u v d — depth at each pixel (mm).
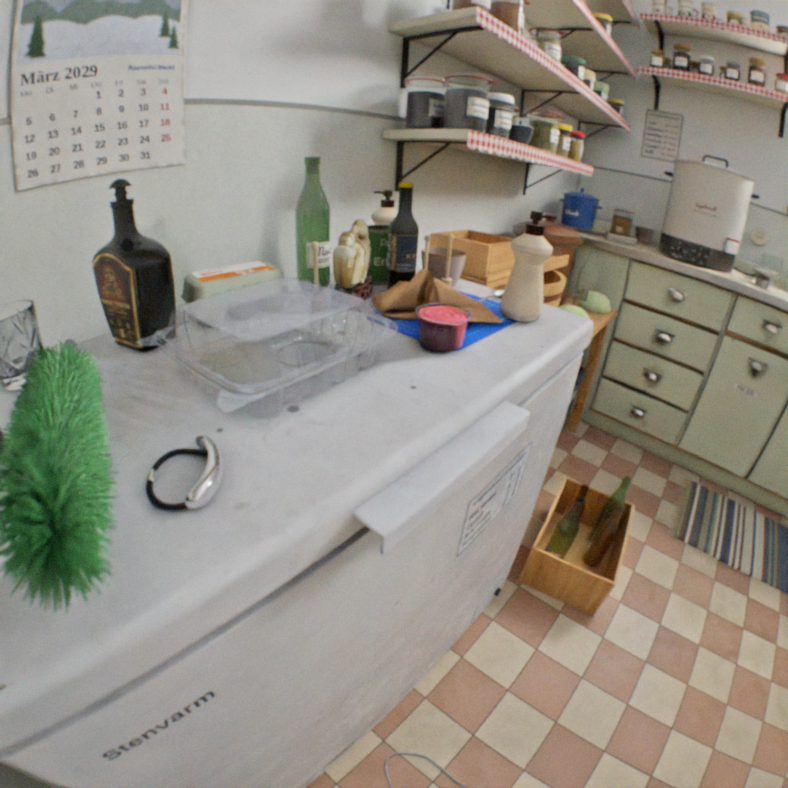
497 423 425
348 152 873
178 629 209
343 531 309
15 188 418
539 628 996
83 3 347
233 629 256
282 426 369
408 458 349
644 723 714
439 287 617
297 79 699
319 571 313
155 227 628
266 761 396
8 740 117
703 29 1097
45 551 154
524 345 563
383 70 836
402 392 434
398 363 492
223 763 318
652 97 1504
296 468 321
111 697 188
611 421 1821
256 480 305
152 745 225
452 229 1287
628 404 1686
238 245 771
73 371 308
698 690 759
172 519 261
